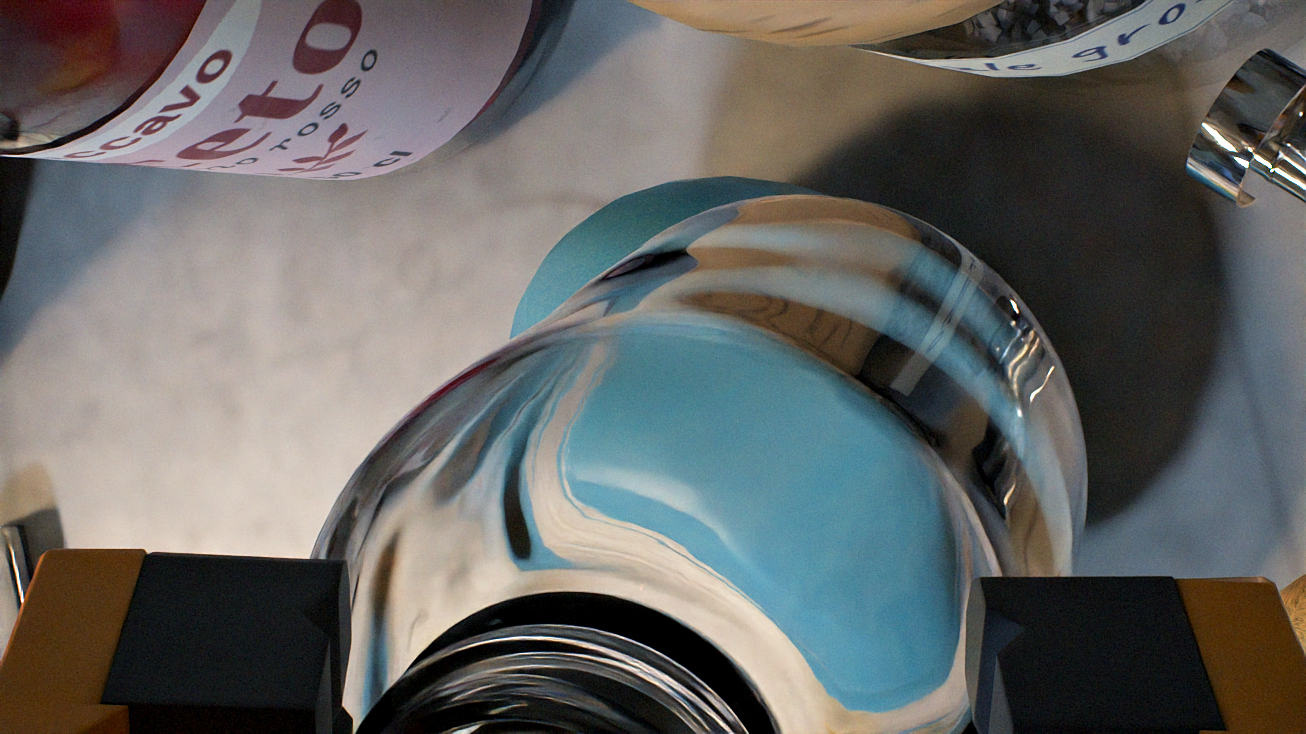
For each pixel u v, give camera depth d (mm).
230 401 434
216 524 435
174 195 437
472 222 416
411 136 394
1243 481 371
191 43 333
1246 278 370
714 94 400
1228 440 371
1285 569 369
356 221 424
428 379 420
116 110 356
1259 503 370
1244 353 370
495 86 399
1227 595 139
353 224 424
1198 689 131
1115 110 377
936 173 387
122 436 442
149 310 440
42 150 364
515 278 414
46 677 129
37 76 361
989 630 138
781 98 396
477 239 416
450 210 418
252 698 128
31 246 449
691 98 402
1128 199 376
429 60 380
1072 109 379
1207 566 373
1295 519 368
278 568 139
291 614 135
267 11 342
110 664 130
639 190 405
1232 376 371
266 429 431
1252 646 135
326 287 427
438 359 419
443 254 418
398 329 422
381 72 372
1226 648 134
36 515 449
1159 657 134
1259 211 369
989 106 384
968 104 385
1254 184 369
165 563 139
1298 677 132
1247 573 371
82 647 131
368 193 423
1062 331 380
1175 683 132
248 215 432
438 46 380
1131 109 376
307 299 428
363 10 360
